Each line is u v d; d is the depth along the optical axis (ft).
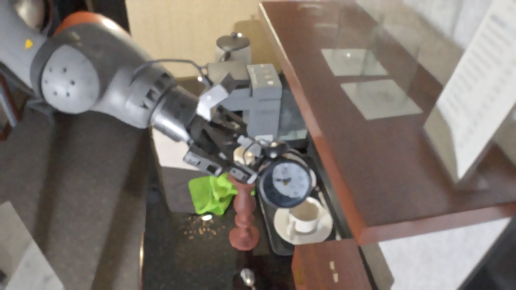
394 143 1.433
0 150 7.847
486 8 1.434
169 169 3.609
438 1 1.746
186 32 4.560
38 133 8.343
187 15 4.420
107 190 7.099
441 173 1.312
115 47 1.637
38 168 7.469
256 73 3.486
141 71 1.681
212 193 3.324
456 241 1.782
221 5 4.413
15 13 1.511
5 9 1.515
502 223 1.460
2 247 2.891
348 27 2.277
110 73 1.617
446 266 1.873
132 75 1.622
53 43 1.462
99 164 7.636
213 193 3.298
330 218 3.113
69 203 6.802
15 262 2.870
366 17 2.425
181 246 2.952
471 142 1.189
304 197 1.884
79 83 1.528
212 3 4.377
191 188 3.421
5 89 8.010
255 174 1.802
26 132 8.358
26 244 3.012
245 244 2.948
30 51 1.482
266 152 1.868
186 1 4.304
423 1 1.870
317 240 2.945
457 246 1.775
